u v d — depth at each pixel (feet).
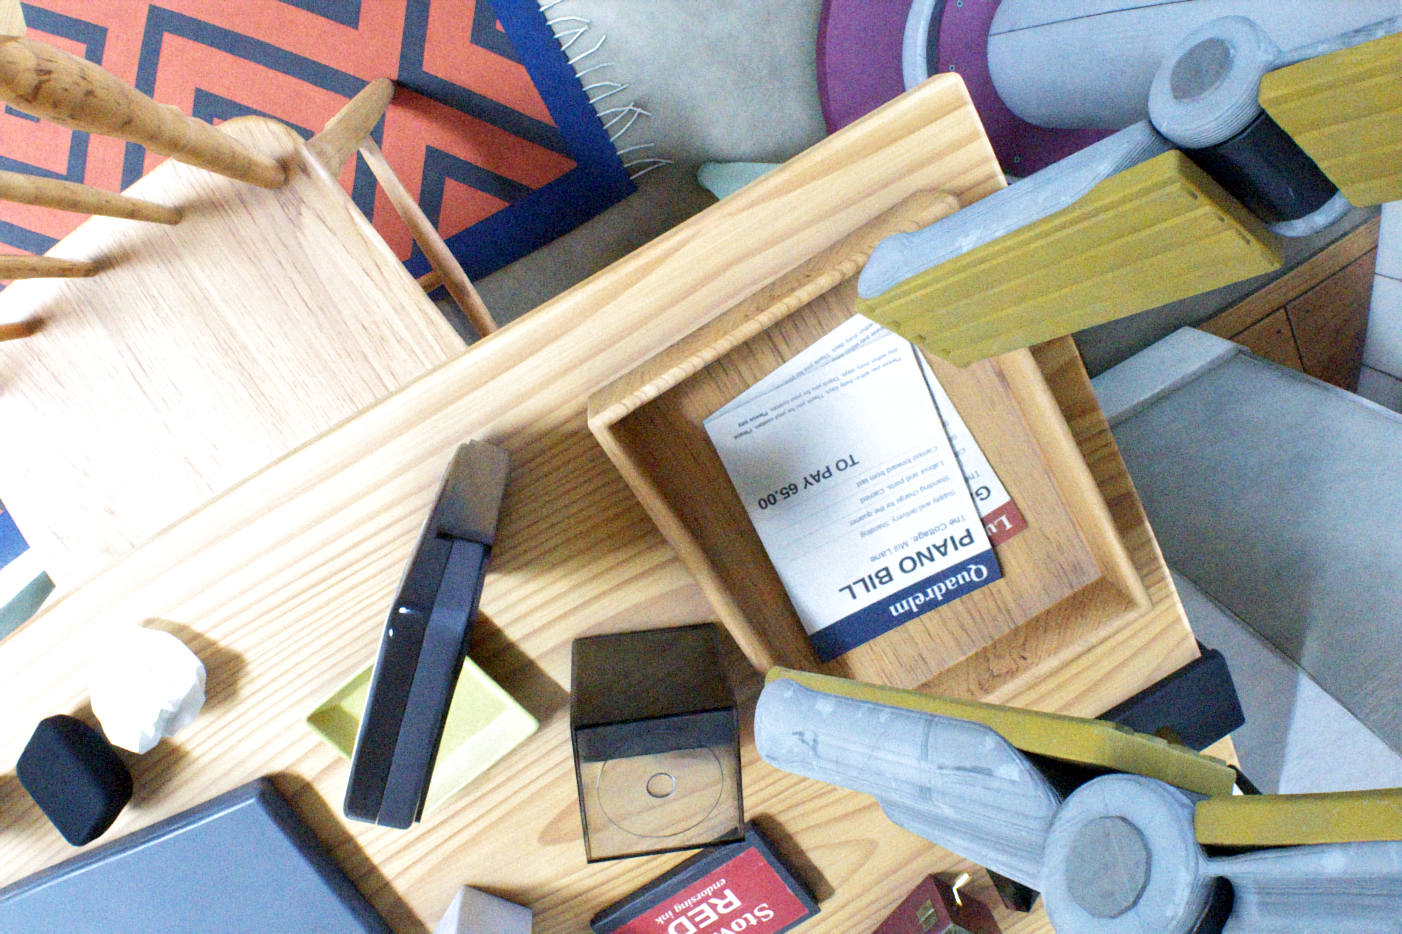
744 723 1.749
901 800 0.362
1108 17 2.552
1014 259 0.427
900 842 1.881
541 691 1.674
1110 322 4.231
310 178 2.238
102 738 1.570
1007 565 1.699
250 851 1.608
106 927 1.629
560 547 1.597
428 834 1.732
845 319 1.522
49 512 2.391
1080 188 0.390
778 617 1.670
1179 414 3.790
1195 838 0.251
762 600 1.656
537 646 1.646
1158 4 2.307
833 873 1.882
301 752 1.648
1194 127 0.348
